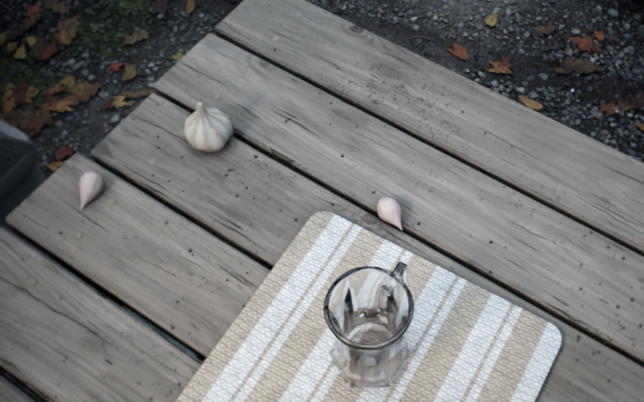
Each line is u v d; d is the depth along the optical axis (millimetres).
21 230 704
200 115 722
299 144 760
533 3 2047
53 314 656
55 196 722
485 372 629
